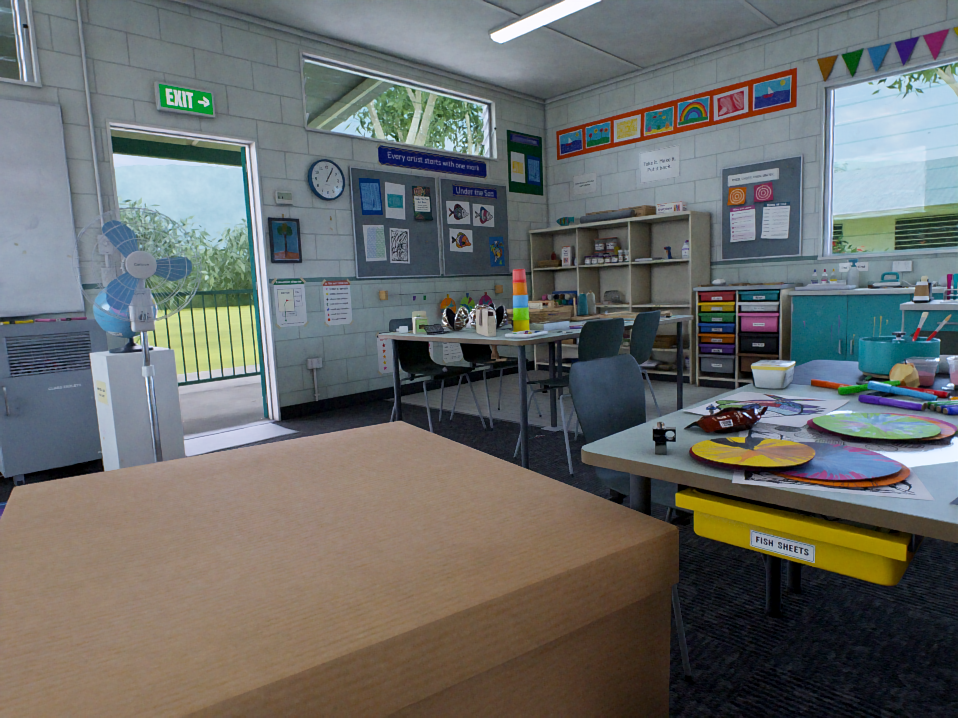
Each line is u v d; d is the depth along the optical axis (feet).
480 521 3.472
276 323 14.726
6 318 11.014
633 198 19.320
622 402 6.021
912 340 5.615
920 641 4.970
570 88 20.081
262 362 15.061
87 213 11.820
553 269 21.323
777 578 5.383
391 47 15.993
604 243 19.843
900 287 13.588
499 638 2.643
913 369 4.829
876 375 5.454
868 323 13.550
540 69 18.161
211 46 13.288
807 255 15.906
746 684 4.556
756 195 16.598
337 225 15.770
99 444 10.682
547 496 3.816
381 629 2.413
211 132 13.395
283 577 2.941
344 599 2.680
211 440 13.122
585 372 5.765
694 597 5.833
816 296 14.244
